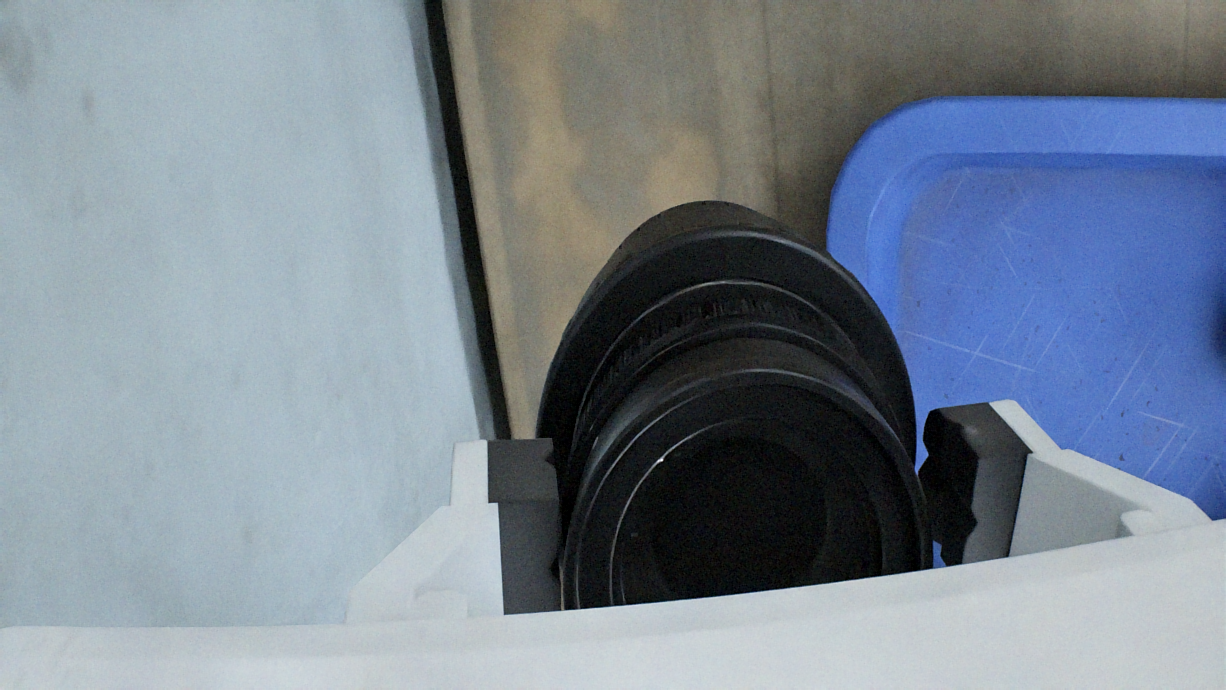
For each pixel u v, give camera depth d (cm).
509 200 32.5
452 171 36.1
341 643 7.8
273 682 7.3
